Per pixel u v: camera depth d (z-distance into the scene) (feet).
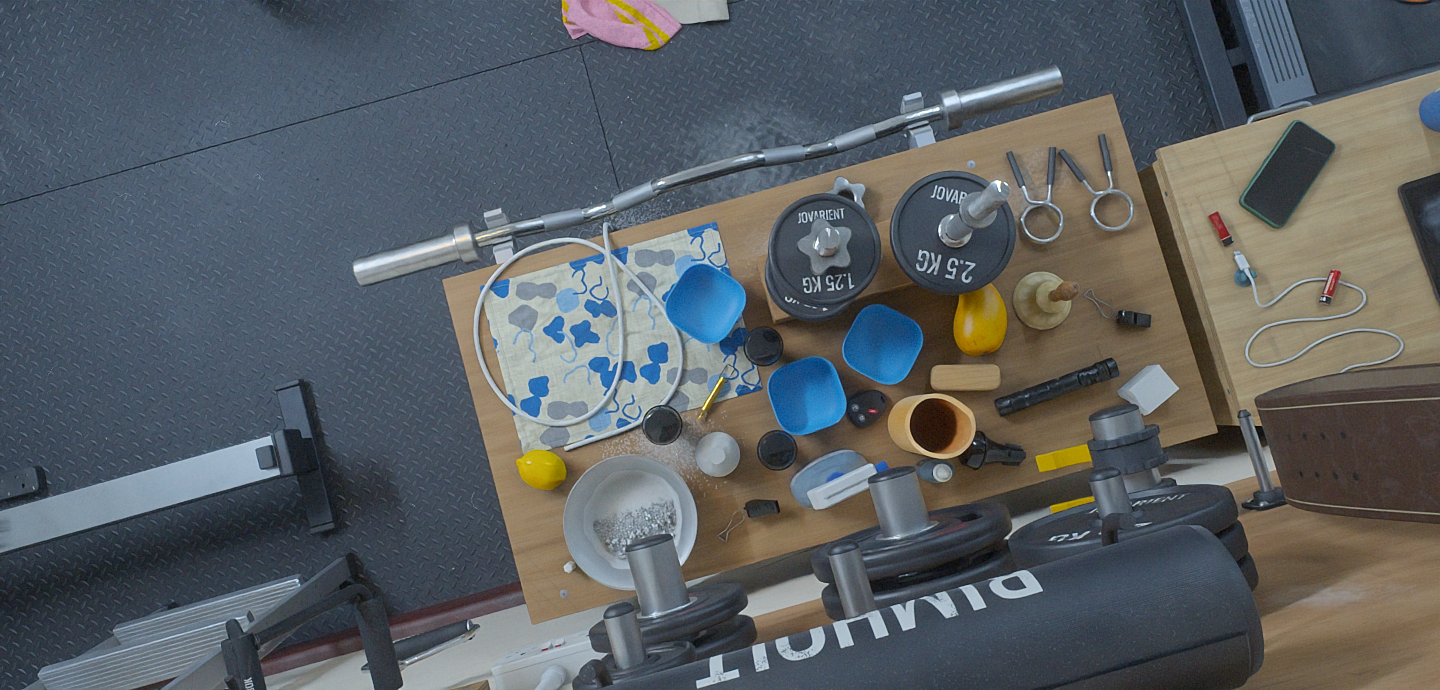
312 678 6.307
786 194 4.999
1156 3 7.926
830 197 3.993
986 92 5.722
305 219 7.885
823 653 1.886
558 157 7.896
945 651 1.843
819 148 5.860
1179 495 2.696
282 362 7.809
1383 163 4.909
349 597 3.689
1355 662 1.990
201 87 7.968
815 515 4.889
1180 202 4.907
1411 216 4.861
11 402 7.812
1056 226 4.972
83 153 7.943
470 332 4.970
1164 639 1.819
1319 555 2.763
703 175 5.652
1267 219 4.864
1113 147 4.996
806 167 7.868
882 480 3.396
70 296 7.864
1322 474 2.805
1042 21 7.926
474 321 4.951
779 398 4.901
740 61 7.932
